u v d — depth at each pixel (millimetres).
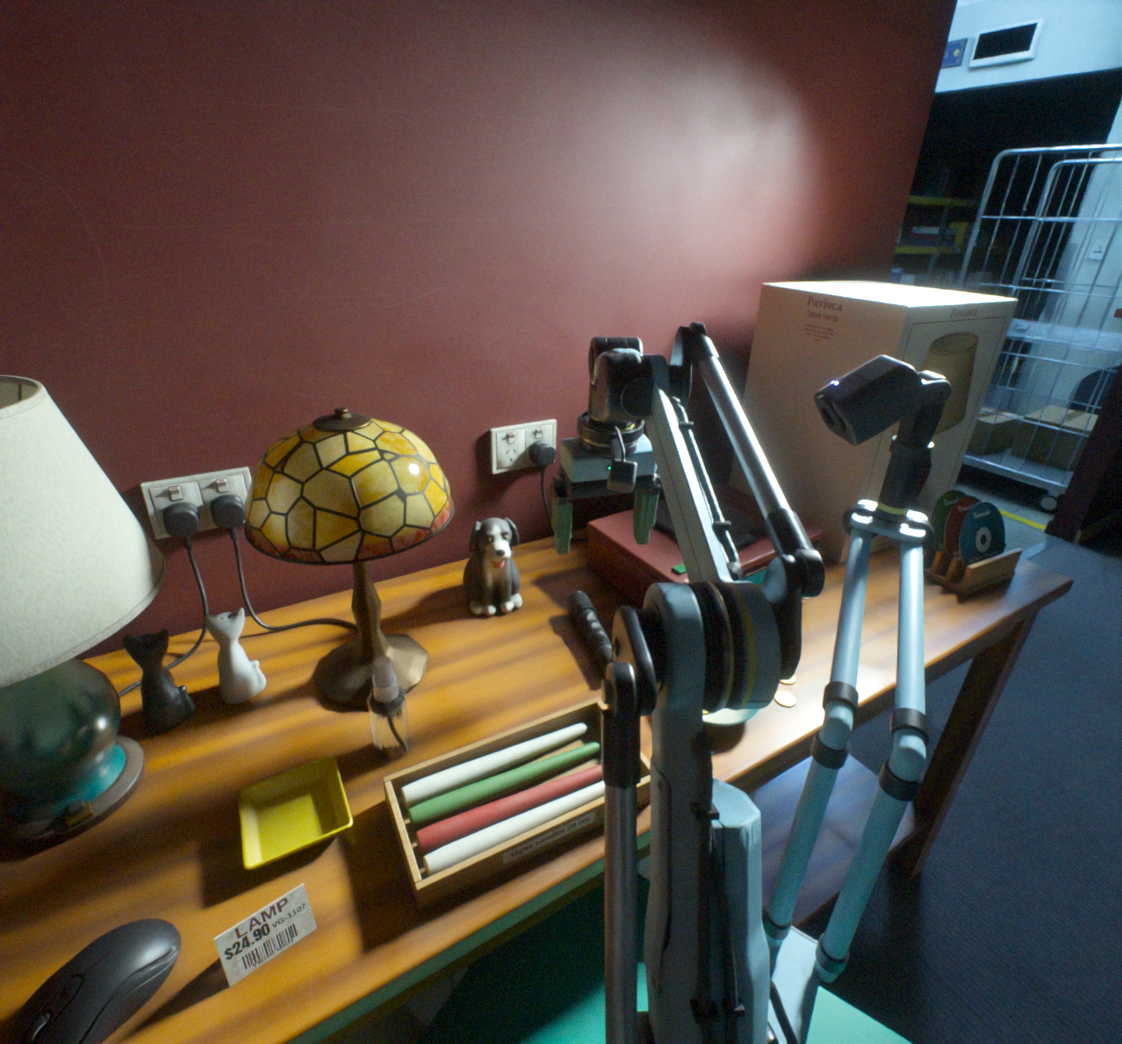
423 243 767
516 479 984
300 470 541
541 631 806
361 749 622
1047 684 1849
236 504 738
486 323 853
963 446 1030
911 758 380
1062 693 1815
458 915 479
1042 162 6597
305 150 665
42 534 414
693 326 488
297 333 732
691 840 300
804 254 1126
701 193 956
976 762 1571
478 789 555
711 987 294
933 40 1087
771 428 1068
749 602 304
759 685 294
